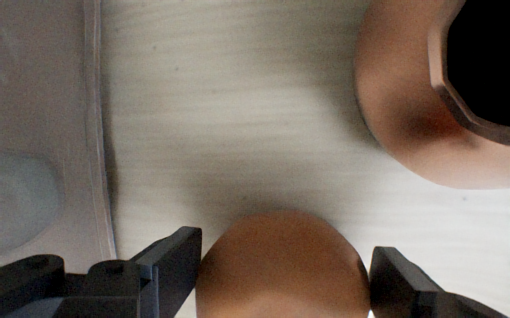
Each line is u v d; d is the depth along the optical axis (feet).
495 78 0.298
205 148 0.407
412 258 0.360
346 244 0.285
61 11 0.421
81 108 0.436
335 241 0.277
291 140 0.376
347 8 0.334
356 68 0.284
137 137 0.431
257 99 0.379
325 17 0.343
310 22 0.348
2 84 0.473
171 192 0.432
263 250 0.258
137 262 0.224
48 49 0.439
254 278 0.242
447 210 0.340
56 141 0.461
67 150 0.456
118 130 0.438
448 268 0.349
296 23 0.352
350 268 0.258
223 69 0.384
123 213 0.459
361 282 0.258
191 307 0.455
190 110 0.404
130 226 0.459
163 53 0.401
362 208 0.368
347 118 0.355
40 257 0.188
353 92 0.349
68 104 0.443
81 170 0.454
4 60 0.462
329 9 0.340
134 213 0.454
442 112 0.181
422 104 0.198
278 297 0.232
